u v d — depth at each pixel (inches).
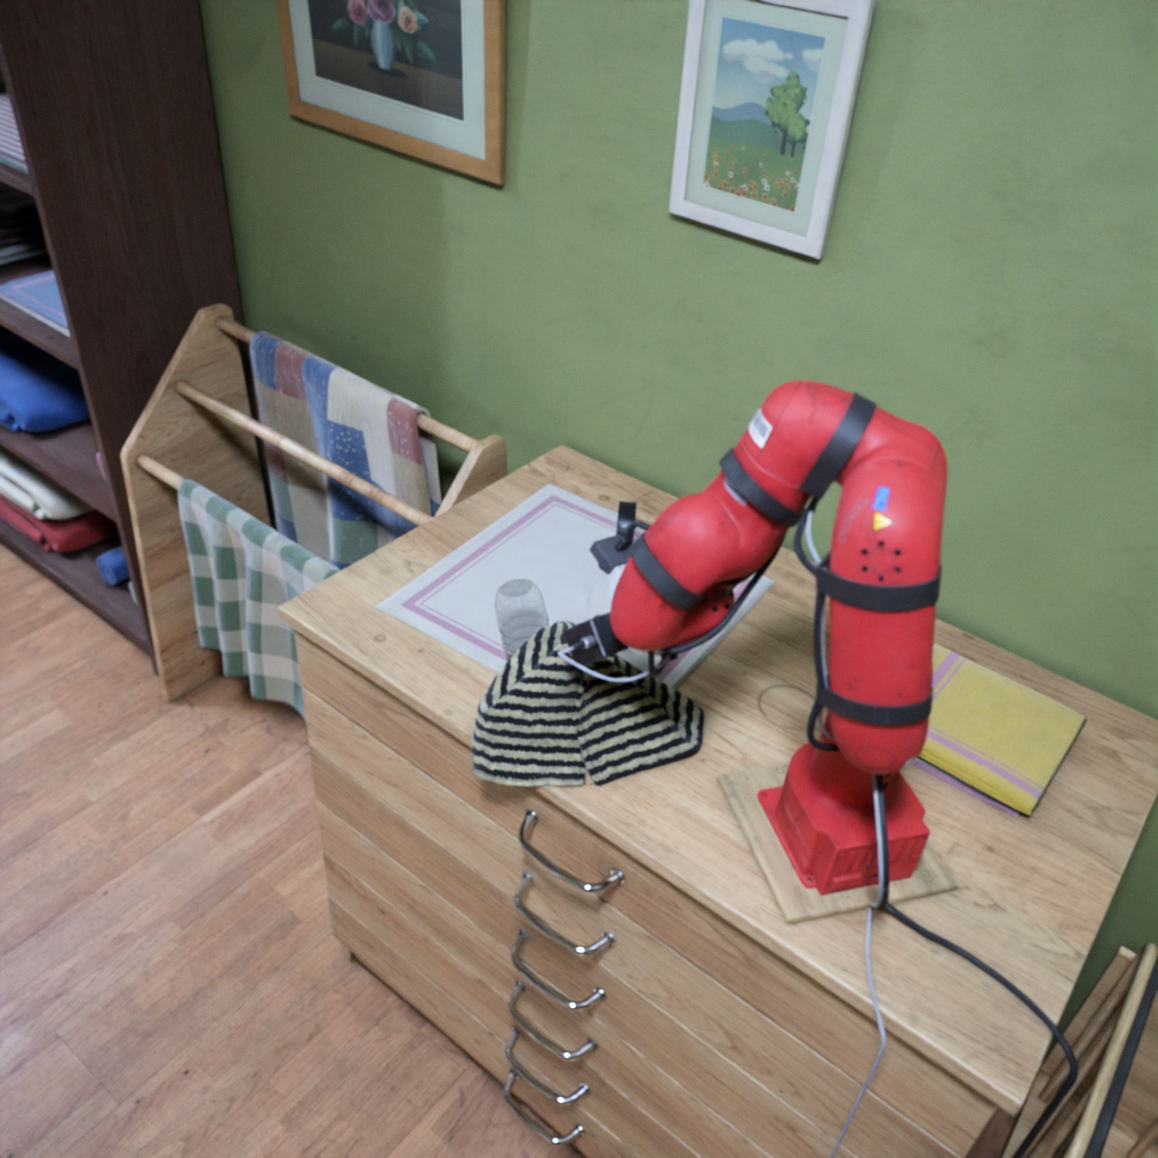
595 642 40.88
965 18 43.51
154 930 74.93
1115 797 47.10
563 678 45.39
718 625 38.30
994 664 53.89
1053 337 46.96
